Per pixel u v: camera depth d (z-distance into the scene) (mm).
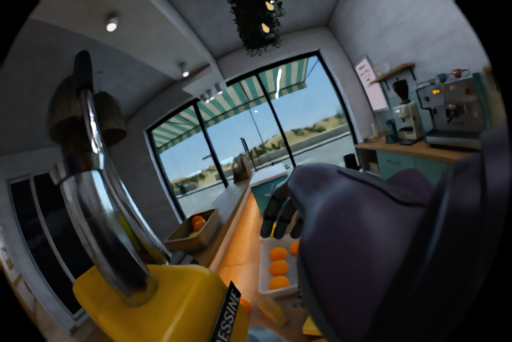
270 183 944
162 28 674
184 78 1482
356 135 1924
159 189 2470
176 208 2589
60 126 598
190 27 1126
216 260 636
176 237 649
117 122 1031
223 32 1417
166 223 2580
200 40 1390
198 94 1835
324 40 1646
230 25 1323
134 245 2706
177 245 548
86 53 85
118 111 1076
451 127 369
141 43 701
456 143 296
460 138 252
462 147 265
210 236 623
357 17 917
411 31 398
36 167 771
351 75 1687
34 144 699
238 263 607
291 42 1746
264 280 455
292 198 72
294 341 188
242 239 809
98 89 1175
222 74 1990
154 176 2445
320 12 1250
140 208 2649
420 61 518
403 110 791
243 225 982
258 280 465
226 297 55
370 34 939
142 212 2657
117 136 1288
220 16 1122
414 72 668
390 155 1062
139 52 775
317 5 1103
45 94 479
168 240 586
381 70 1052
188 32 983
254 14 753
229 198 1210
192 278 54
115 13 330
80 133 776
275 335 74
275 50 1811
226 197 1280
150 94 2056
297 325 235
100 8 223
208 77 1518
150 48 803
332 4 1048
